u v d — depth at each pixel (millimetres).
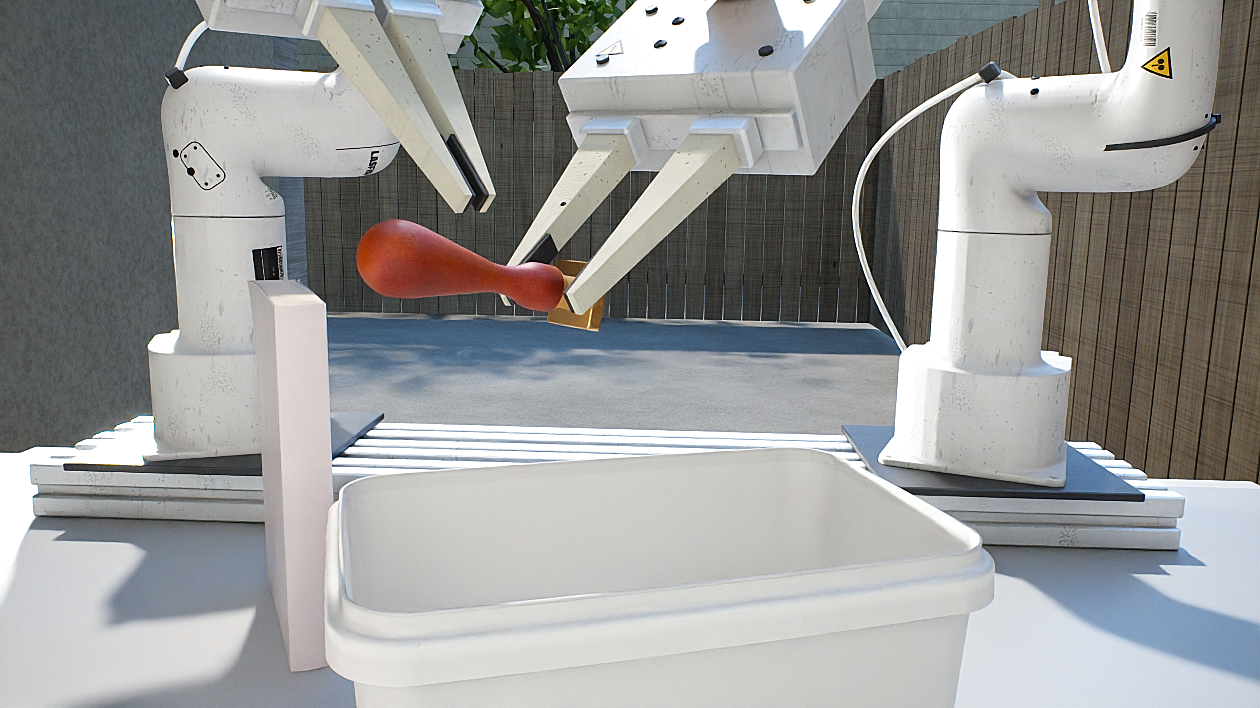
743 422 4311
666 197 361
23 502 740
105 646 516
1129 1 3389
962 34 11567
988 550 680
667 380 5237
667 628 345
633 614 344
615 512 517
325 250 7332
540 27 7729
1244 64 2717
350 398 4650
